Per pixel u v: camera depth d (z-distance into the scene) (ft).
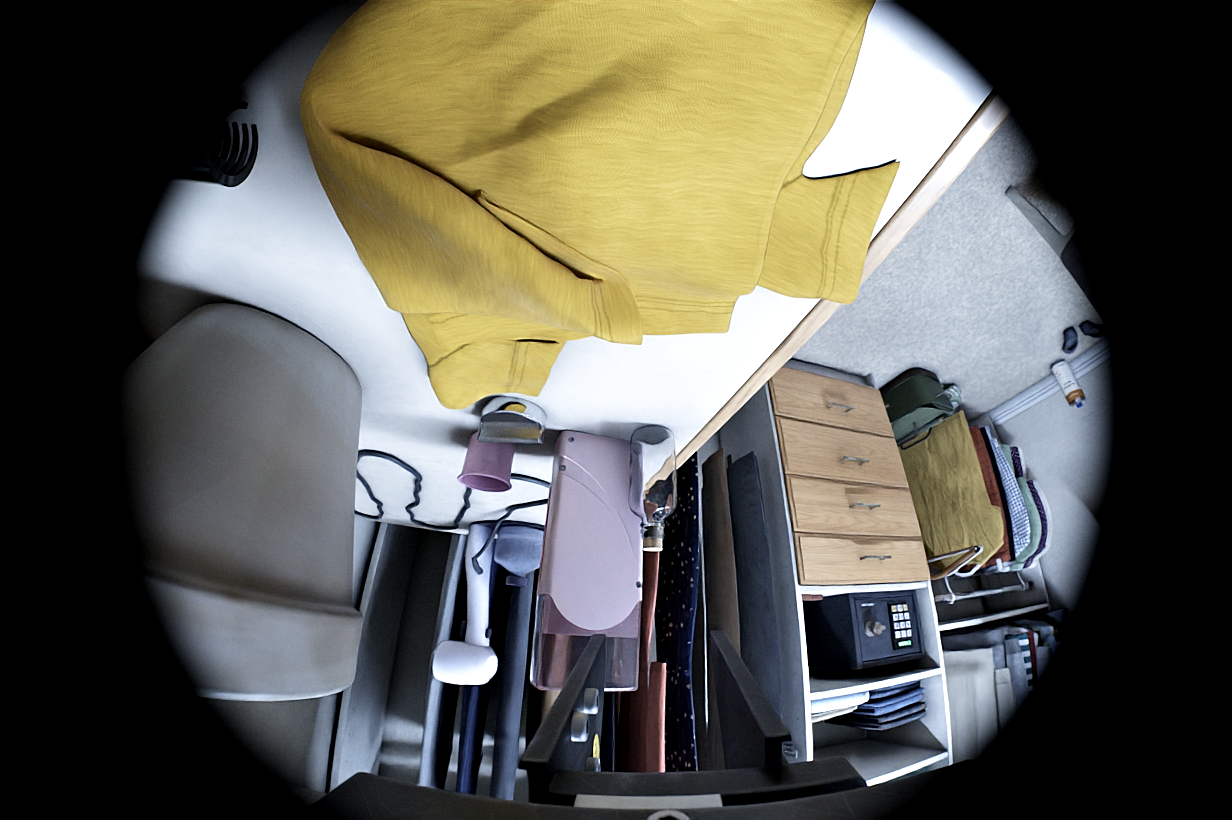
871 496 4.283
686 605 3.206
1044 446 5.108
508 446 1.165
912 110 0.361
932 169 0.422
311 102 0.292
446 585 2.562
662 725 2.454
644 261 0.539
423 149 0.407
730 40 0.297
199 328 0.601
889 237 0.524
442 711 2.413
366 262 0.525
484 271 0.509
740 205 0.473
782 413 4.568
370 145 0.392
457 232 0.447
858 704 3.531
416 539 4.091
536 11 0.287
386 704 3.282
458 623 2.790
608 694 2.760
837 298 0.583
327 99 0.304
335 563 0.684
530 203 0.448
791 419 4.559
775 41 0.296
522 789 3.237
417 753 3.177
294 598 0.548
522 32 0.307
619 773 0.185
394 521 2.393
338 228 0.549
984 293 3.919
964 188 2.885
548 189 0.424
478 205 0.440
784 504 4.023
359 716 2.590
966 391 5.728
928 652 3.678
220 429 0.534
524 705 3.663
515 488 1.622
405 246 0.495
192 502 0.454
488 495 1.733
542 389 0.947
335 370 0.812
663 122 0.359
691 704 2.807
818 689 3.264
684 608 3.221
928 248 3.537
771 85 0.332
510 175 0.415
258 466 0.567
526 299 0.553
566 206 0.445
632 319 0.615
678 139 0.377
